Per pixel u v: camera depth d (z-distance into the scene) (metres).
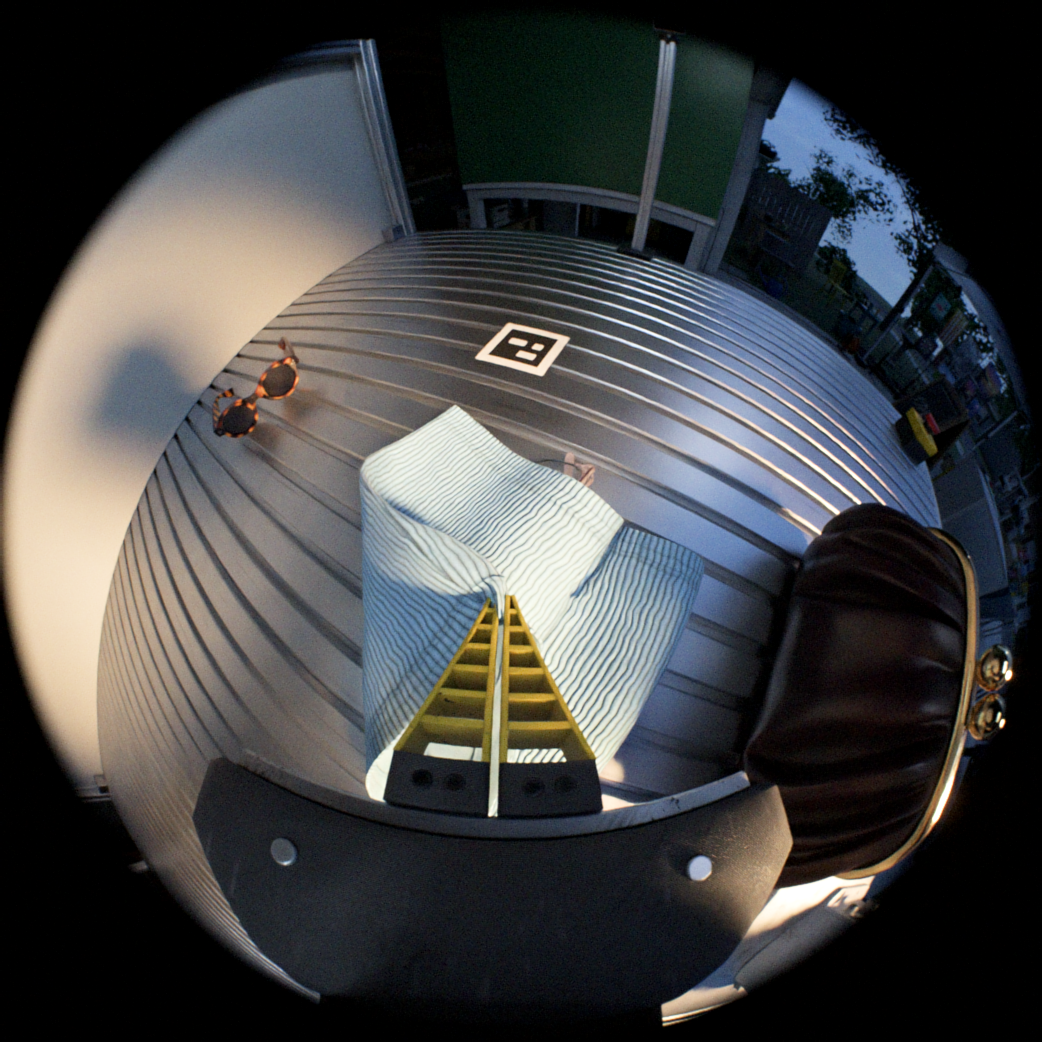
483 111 0.302
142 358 0.139
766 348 0.250
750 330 0.266
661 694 0.135
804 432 0.199
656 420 0.200
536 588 0.140
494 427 0.201
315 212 0.256
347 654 0.149
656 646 0.125
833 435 0.199
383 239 0.431
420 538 0.112
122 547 0.183
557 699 0.066
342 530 0.177
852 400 0.226
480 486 0.176
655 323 0.252
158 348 0.160
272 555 0.172
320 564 0.170
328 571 0.168
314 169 0.176
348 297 0.317
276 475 0.198
